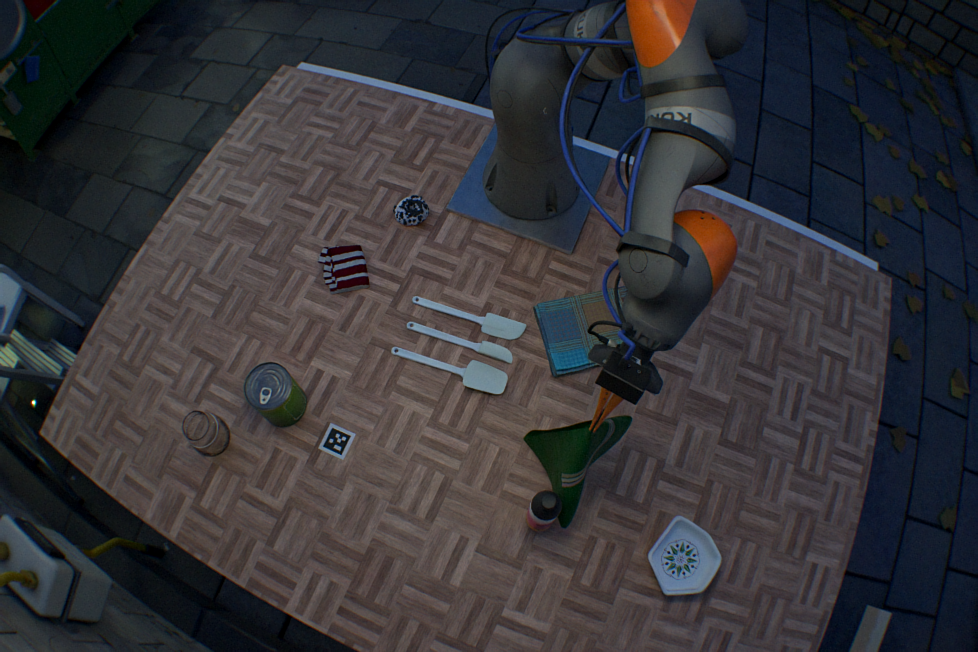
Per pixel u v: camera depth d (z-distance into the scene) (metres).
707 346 1.324
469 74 2.803
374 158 1.560
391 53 2.891
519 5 3.054
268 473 1.215
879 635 1.661
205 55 2.974
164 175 2.595
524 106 1.134
